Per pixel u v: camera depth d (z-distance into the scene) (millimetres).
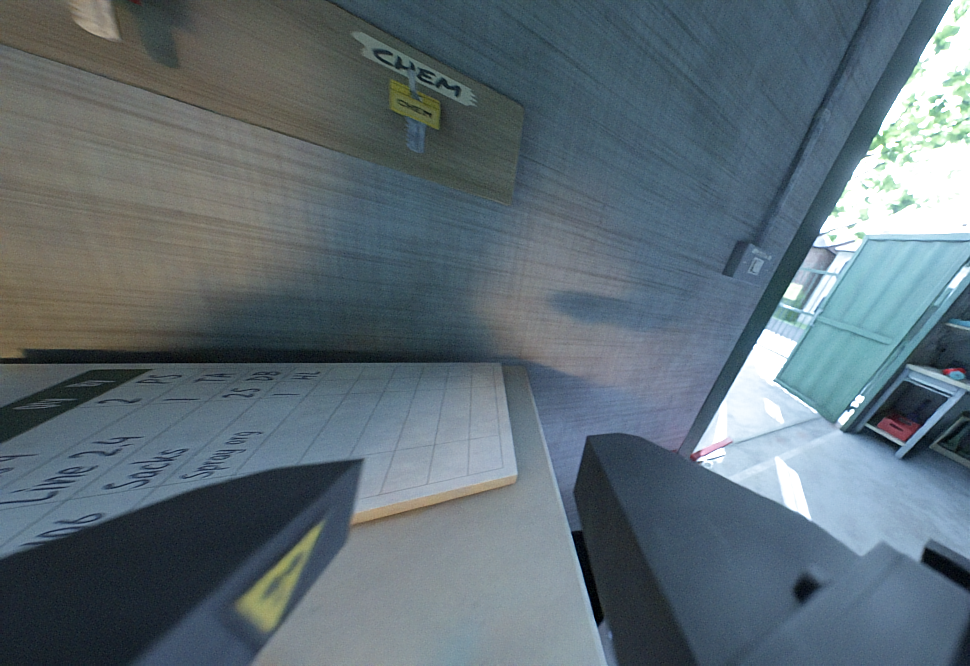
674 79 291
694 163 352
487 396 253
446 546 142
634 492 57
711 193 388
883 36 402
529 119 248
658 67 278
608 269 366
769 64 336
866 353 2157
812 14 331
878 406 2122
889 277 2104
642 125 298
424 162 220
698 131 333
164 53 149
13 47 132
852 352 2241
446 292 284
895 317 2027
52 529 104
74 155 156
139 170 168
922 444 2408
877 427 2154
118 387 164
